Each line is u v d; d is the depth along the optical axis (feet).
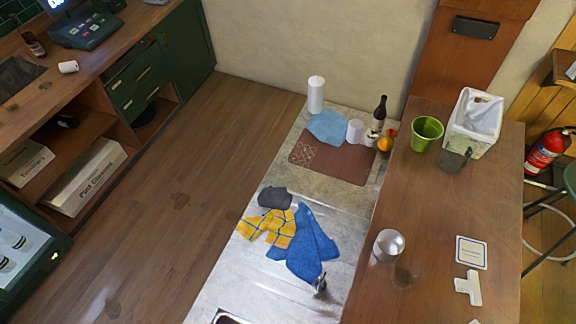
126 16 7.553
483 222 3.808
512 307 3.282
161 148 9.078
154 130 8.946
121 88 7.352
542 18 6.198
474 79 7.447
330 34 8.205
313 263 4.097
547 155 7.533
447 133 4.338
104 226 7.763
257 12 8.556
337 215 4.562
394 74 8.357
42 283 7.034
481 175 4.175
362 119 5.580
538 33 6.411
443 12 6.630
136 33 7.160
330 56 8.703
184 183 8.403
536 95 7.325
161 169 8.671
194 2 8.773
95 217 7.904
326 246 4.192
